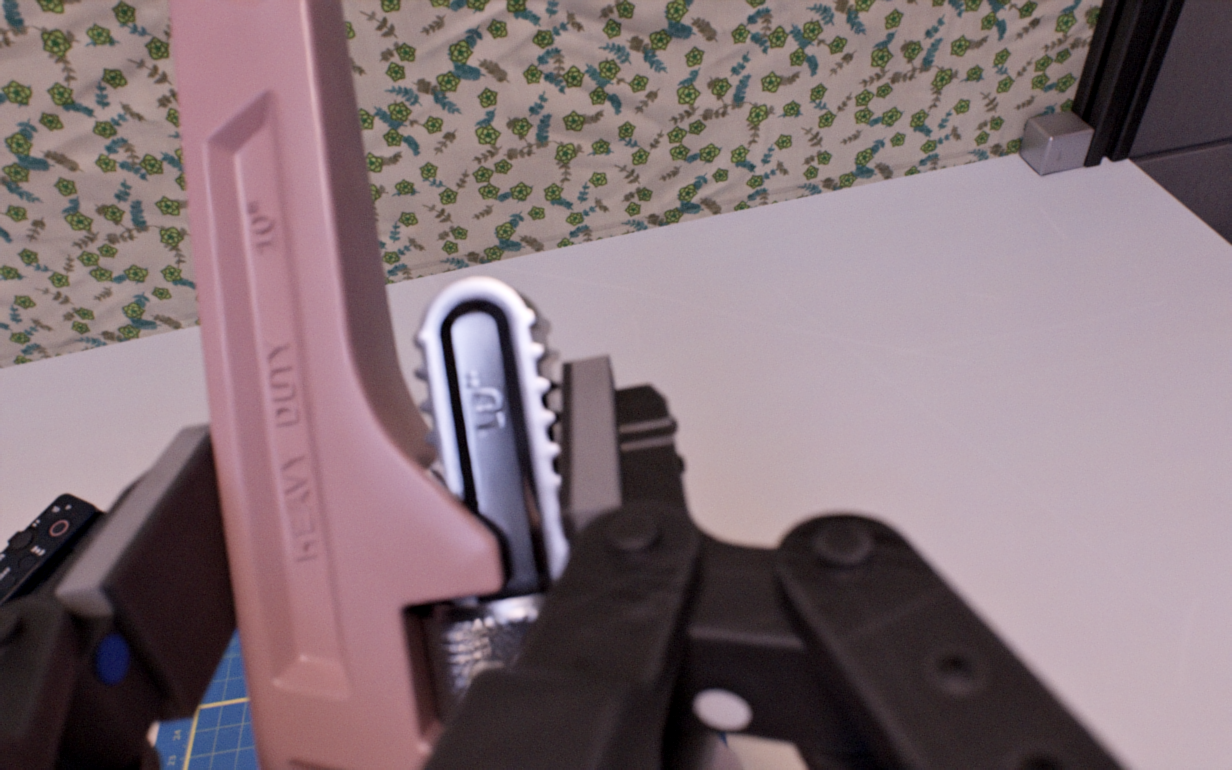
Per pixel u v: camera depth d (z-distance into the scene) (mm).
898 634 63
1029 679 58
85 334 494
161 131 418
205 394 462
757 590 77
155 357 489
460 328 114
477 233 498
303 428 116
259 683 111
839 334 438
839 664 63
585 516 86
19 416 467
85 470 432
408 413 123
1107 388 392
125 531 97
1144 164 829
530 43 424
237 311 116
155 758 93
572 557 78
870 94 482
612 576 75
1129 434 373
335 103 121
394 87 426
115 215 445
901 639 63
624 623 69
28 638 81
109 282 473
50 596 95
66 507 335
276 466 116
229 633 109
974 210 497
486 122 450
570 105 452
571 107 453
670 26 432
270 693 111
